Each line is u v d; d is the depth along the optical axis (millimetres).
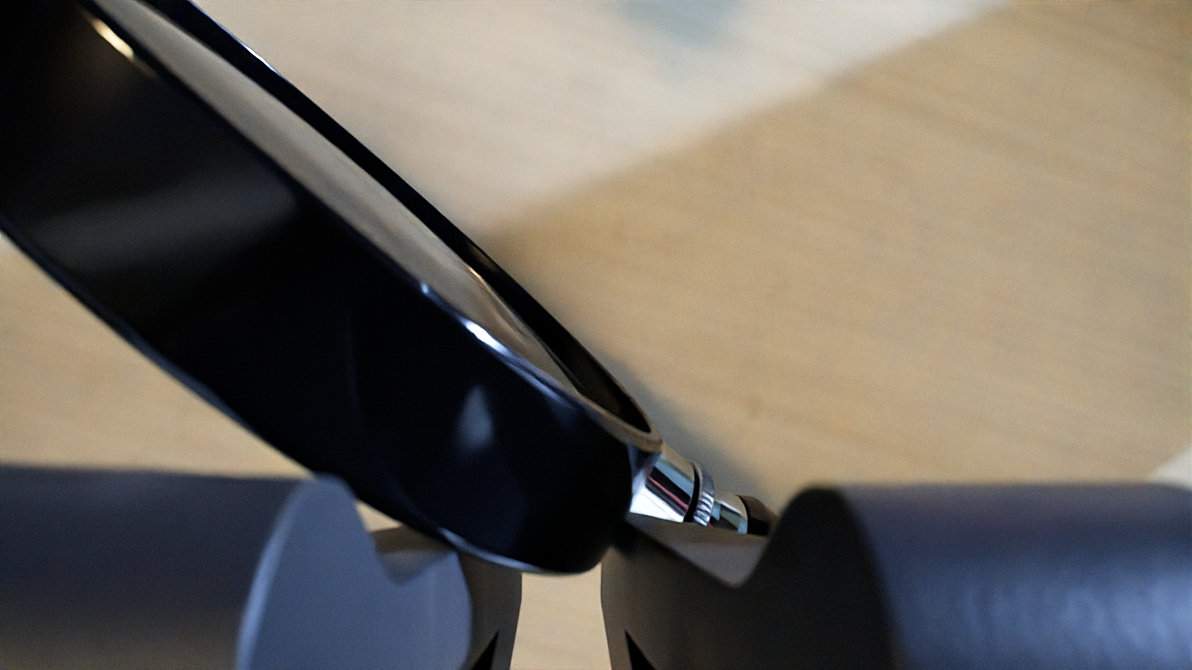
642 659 86
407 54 143
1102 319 157
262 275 55
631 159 148
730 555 66
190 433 147
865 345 154
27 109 53
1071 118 153
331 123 138
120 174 53
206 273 54
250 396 56
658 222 149
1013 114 152
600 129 147
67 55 53
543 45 145
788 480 155
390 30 143
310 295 56
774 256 151
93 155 53
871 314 153
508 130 146
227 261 54
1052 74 152
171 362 55
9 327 143
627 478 81
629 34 146
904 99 150
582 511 76
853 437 155
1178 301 157
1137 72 153
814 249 152
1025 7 150
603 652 156
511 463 66
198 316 54
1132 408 159
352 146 140
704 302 151
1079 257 155
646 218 149
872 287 153
